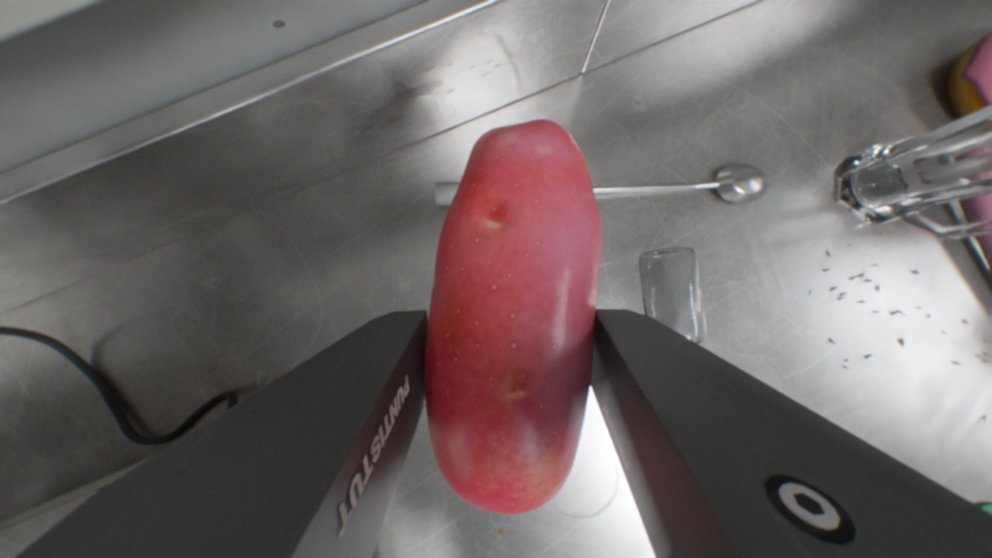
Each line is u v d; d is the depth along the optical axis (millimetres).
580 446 250
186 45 149
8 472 254
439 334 80
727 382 61
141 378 258
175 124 169
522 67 233
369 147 250
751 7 276
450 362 76
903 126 266
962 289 255
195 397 257
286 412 57
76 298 264
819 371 251
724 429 51
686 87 271
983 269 256
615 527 245
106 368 259
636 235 262
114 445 255
